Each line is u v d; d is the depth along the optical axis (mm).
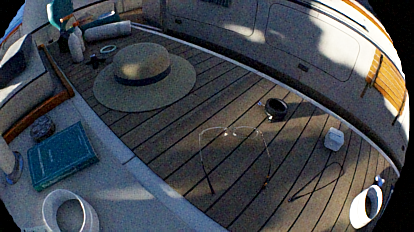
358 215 258
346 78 1182
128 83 547
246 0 1405
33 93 474
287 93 596
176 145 442
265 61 1684
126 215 319
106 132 466
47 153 370
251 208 339
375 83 948
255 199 352
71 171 359
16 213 235
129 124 481
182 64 671
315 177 381
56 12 719
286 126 493
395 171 337
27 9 632
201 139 457
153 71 540
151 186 373
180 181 380
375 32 715
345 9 838
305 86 1528
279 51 1523
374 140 1172
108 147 434
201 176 389
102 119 490
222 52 1965
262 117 513
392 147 976
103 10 3105
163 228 307
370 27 735
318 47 1233
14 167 337
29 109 486
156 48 562
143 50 561
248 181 382
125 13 3408
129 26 863
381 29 611
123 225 303
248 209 337
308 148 441
